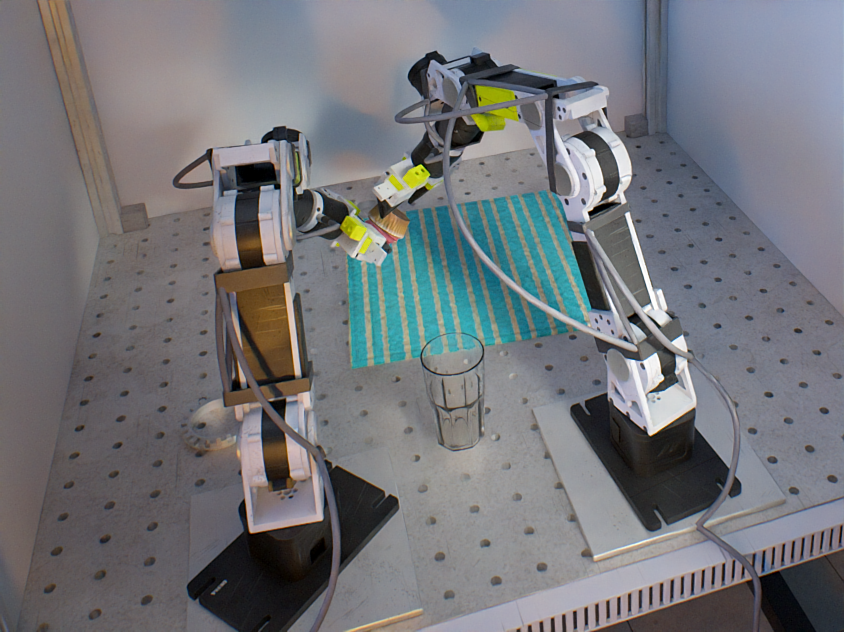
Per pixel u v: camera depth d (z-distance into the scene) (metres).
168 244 1.670
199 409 1.275
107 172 1.658
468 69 1.267
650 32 1.876
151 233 1.705
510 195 1.772
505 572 1.042
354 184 1.835
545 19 1.843
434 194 1.788
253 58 1.701
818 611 1.904
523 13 1.824
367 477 1.162
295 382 1.010
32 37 1.458
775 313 1.426
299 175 1.191
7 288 1.153
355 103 1.790
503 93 1.166
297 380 1.011
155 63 1.653
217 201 0.999
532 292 1.493
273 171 1.221
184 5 1.632
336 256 1.615
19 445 1.105
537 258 1.577
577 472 1.155
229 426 1.262
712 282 1.503
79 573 1.064
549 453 1.190
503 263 1.568
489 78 1.237
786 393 1.273
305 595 1.006
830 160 1.380
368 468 1.175
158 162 1.719
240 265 0.985
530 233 1.646
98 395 1.327
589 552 1.066
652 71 1.910
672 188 1.770
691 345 1.369
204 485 1.172
